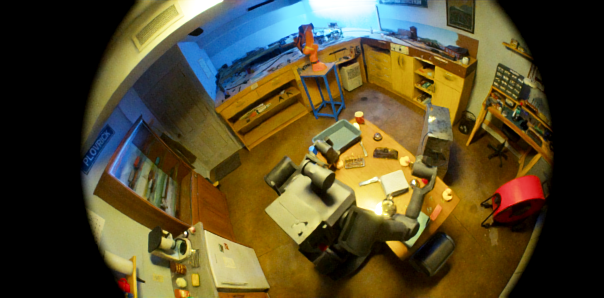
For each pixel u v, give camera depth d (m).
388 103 2.761
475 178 1.495
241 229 2.038
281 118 3.115
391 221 0.582
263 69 2.614
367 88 3.204
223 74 3.694
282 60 2.627
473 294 0.747
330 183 0.560
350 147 1.441
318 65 2.201
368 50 2.672
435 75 1.777
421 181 1.064
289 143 2.802
